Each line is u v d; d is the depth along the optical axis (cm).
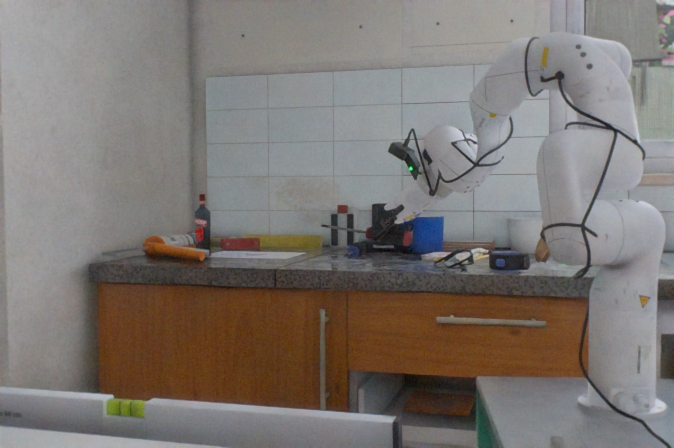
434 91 218.0
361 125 224.1
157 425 83.6
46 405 87.2
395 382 193.9
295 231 231.1
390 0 221.1
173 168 228.2
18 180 163.0
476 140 161.1
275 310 169.6
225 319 172.9
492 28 213.8
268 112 231.6
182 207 233.8
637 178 116.8
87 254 187.0
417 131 219.8
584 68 118.6
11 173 160.9
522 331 155.6
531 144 211.5
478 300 157.7
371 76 222.6
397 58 221.3
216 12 235.6
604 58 118.5
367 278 161.5
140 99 210.0
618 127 116.2
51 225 173.7
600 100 117.5
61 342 177.5
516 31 212.1
